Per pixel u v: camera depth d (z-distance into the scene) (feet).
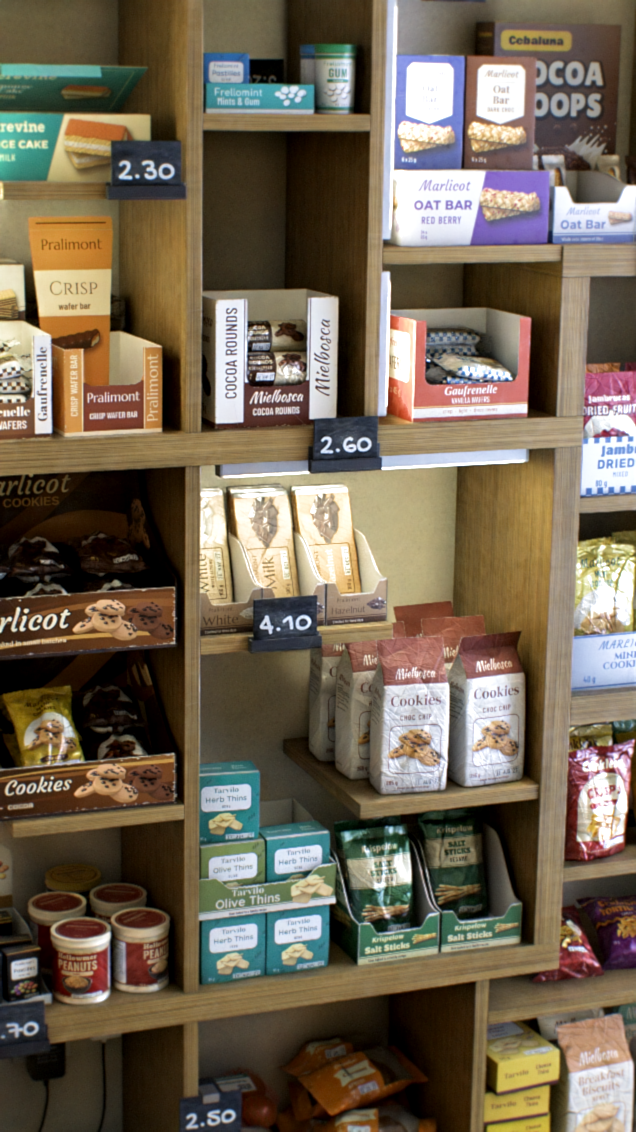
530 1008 9.599
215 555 9.048
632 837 9.905
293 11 9.138
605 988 9.785
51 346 8.381
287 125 8.302
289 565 9.102
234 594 9.066
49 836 9.632
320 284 9.046
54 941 8.816
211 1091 9.107
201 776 8.897
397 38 9.411
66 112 8.530
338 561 9.182
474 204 8.714
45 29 8.851
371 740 9.271
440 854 9.642
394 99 8.605
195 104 8.152
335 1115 10.030
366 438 8.664
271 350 8.649
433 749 9.186
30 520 9.080
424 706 9.133
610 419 9.335
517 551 9.417
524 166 8.896
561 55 9.444
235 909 9.008
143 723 8.961
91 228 8.741
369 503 9.847
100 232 8.758
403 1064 10.111
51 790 8.574
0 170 8.044
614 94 9.573
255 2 9.146
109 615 8.497
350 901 9.497
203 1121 9.102
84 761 8.658
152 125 8.575
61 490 9.098
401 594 10.008
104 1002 8.858
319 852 9.126
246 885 9.029
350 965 9.268
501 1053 9.701
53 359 8.368
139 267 8.878
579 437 9.047
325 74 8.382
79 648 8.484
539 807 9.376
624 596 9.550
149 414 8.414
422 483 9.923
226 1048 10.193
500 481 9.533
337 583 9.161
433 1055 9.974
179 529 8.584
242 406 8.559
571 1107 9.843
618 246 8.918
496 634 9.277
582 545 9.701
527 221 8.823
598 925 10.084
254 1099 9.929
